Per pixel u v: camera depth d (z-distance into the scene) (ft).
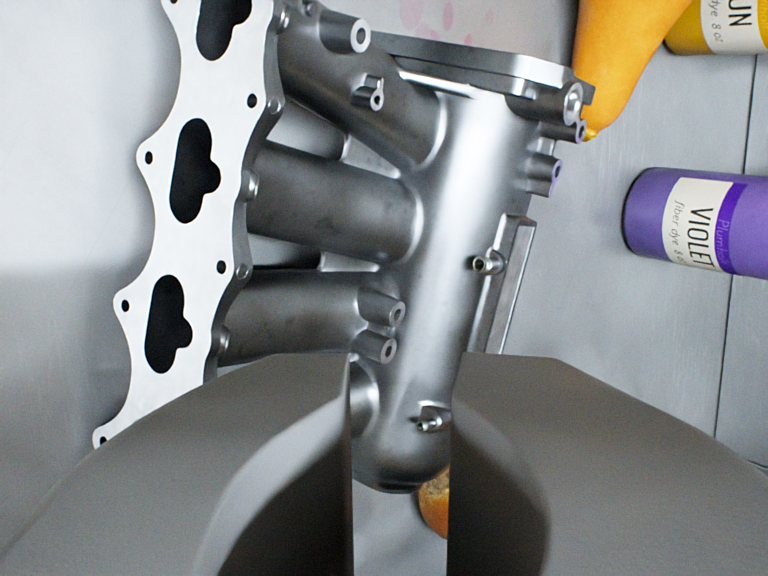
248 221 0.883
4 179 0.863
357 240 0.980
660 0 1.237
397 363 1.046
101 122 0.915
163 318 0.931
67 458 0.974
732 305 1.944
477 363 0.374
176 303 0.941
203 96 0.841
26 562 0.204
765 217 1.369
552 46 1.364
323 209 0.932
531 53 1.335
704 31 1.463
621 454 0.261
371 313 0.998
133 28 0.915
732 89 1.757
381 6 1.125
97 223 0.937
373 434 1.072
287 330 0.955
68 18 0.870
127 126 0.935
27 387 0.926
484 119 0.972
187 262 0.869
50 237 0.906
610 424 0.289
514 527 0.270
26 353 0.917
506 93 0.949
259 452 0.262
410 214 1.003
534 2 1.314
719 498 0.233
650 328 1.752
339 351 1.026
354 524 1.307
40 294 0.913
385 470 1.086
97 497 0.233
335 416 0.317
